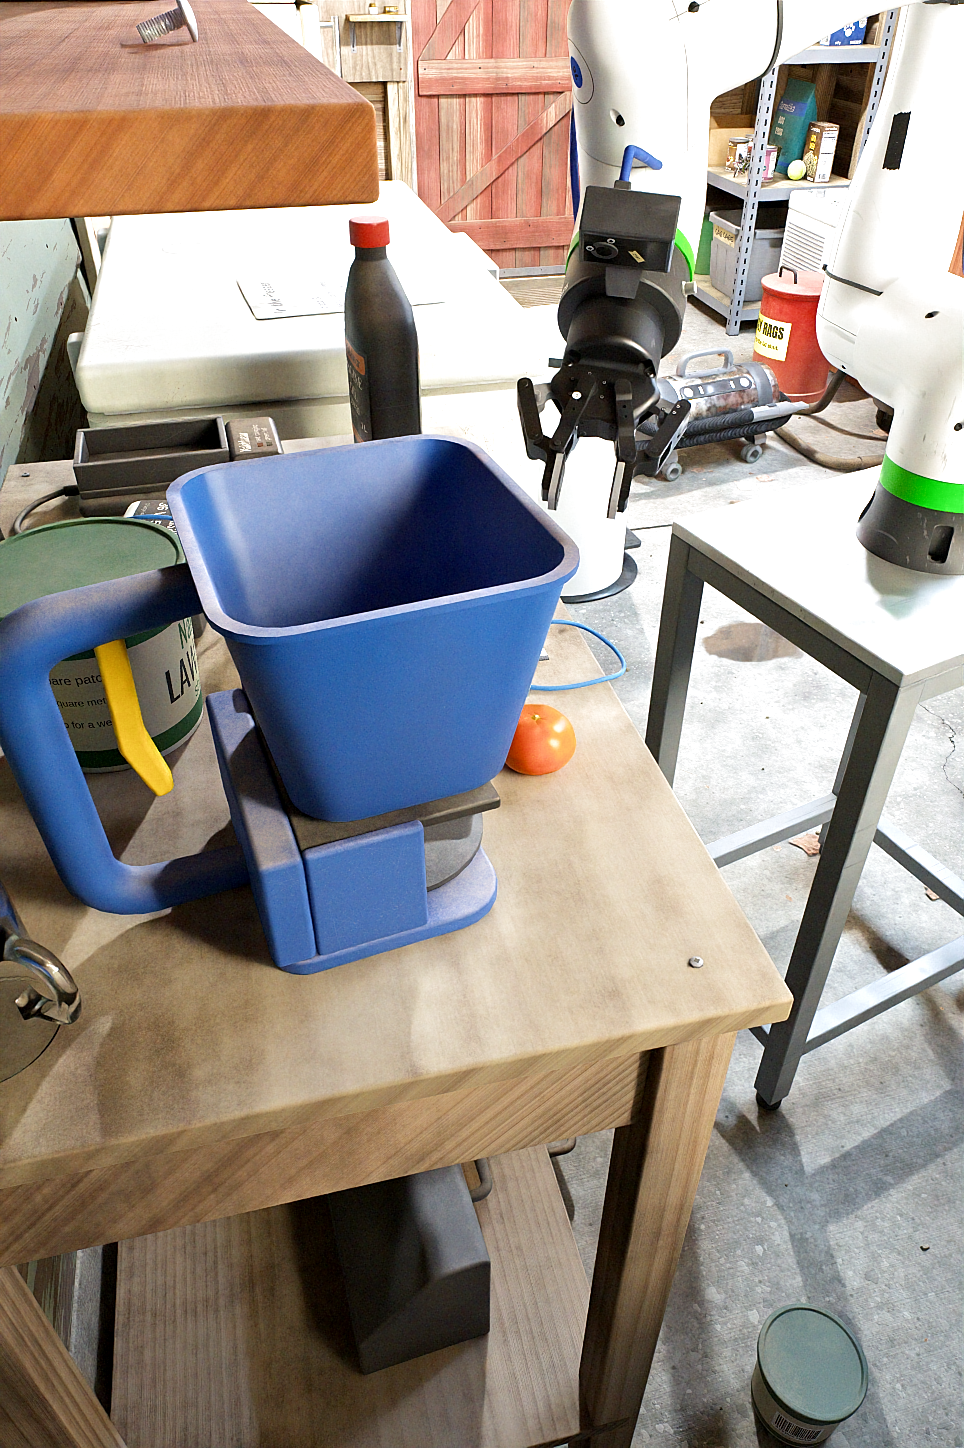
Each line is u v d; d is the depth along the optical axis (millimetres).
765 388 2917
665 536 2657
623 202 690
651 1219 673
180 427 1018
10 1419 630
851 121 3941
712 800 1840
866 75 3815
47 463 1069
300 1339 956
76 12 491
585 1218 1238
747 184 3694
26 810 642
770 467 3006
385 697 450
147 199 217
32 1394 617
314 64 283
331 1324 966
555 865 604
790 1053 1265
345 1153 556
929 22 938
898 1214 1242
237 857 569
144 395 1164
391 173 4222
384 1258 912
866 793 993
